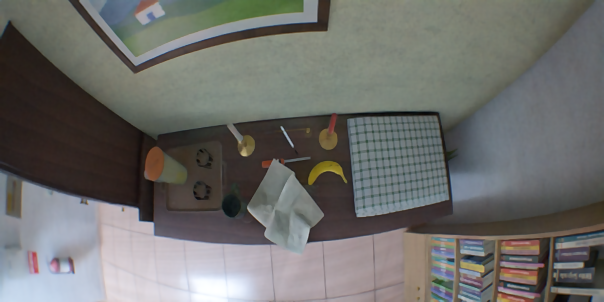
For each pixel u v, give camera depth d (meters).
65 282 0.639
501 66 0.543
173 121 0.843
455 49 0.523
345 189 0.895
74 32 0.202
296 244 0.839
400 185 0.876
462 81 0.694
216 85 0.661
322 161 0.919
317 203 0.881
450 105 0.912
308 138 0.940
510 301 0.411
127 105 0.620
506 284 0.465
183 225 0.842
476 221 0.981
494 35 0.411
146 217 0.801
